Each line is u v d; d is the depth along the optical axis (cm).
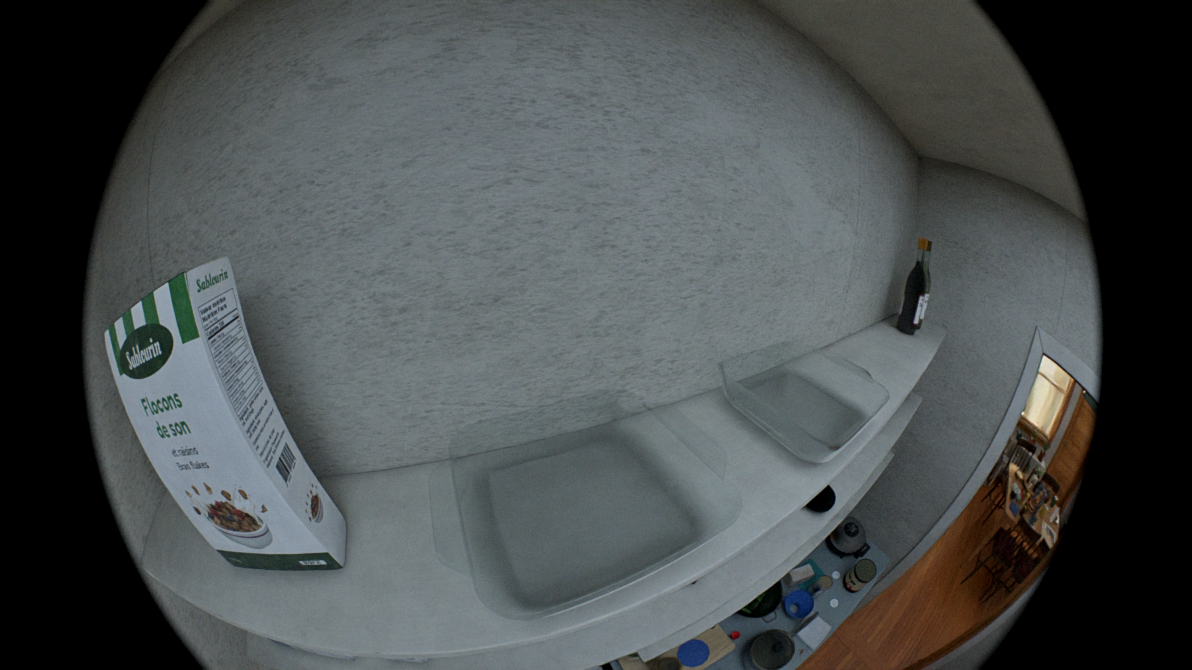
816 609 75.2
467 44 19.3
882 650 64.4
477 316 30.3
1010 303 36.7
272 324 21.2
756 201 38.1
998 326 43.4
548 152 26.8
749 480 30.5
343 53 14.5
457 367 31.3
